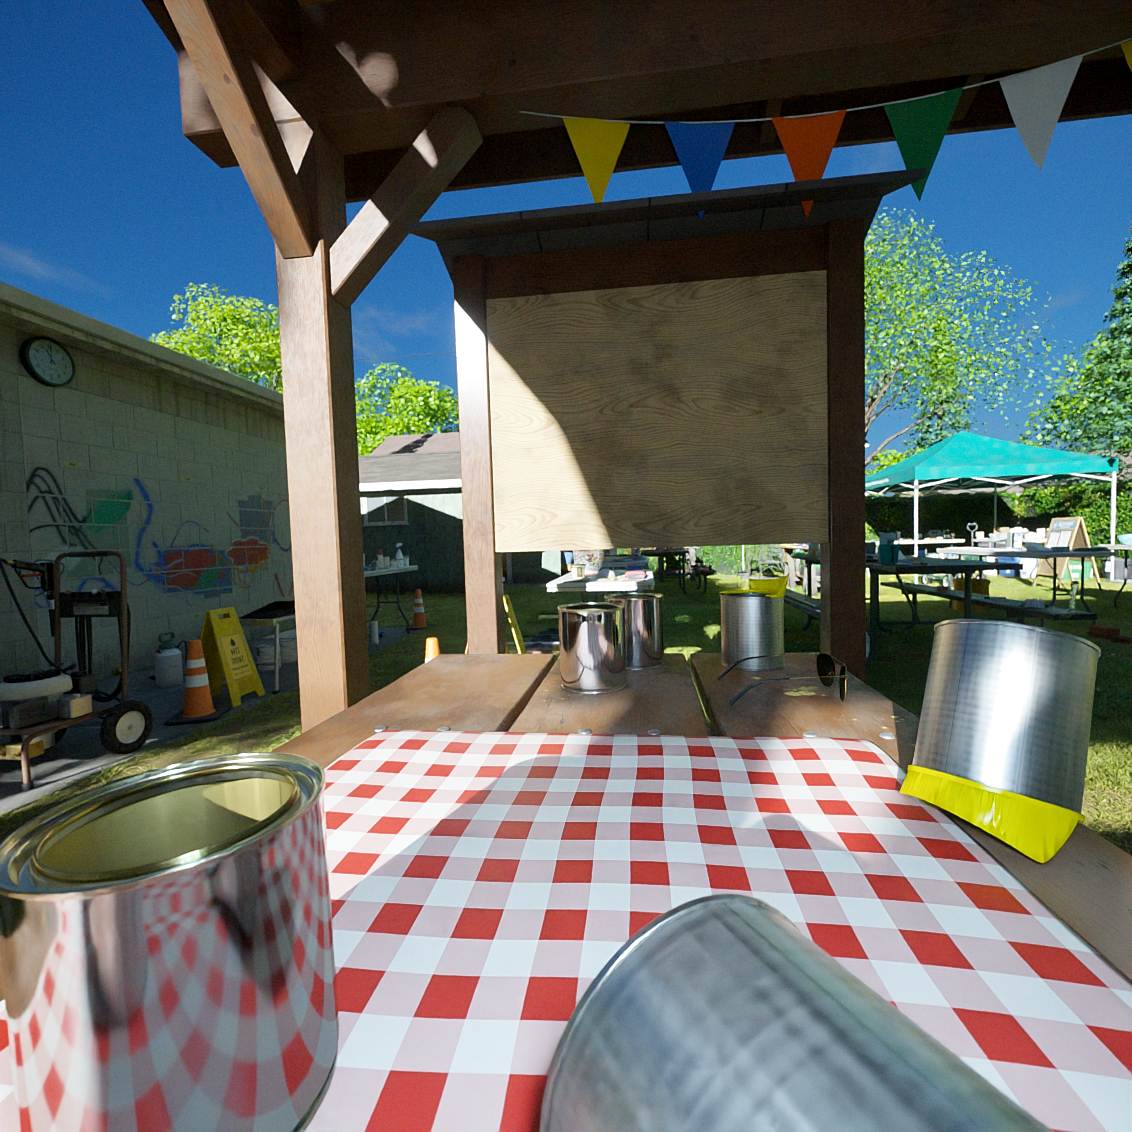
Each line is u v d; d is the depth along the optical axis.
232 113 1.236
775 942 0.153
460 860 0.374
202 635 3.431
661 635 0.921
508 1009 0.254
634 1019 0.140
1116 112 1.638
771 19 1.286
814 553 5.101
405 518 10.676
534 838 0.399
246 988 0.182
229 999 0.178
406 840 0.401
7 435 3.696
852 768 0.494
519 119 1.462
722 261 1.442
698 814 0.426
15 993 0.166
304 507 1.496
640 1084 0.128
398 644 5.354
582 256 1.486
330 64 1.421
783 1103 0.111
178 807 0.249
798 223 1.479
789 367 1.425
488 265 1.519
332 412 1.479
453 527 10.563
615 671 0.777
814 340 1.414
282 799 0.258
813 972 0.142
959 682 0.407
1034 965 0.269
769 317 1.424
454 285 1.509
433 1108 0.210
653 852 0.376
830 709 0.674
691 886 0.339
